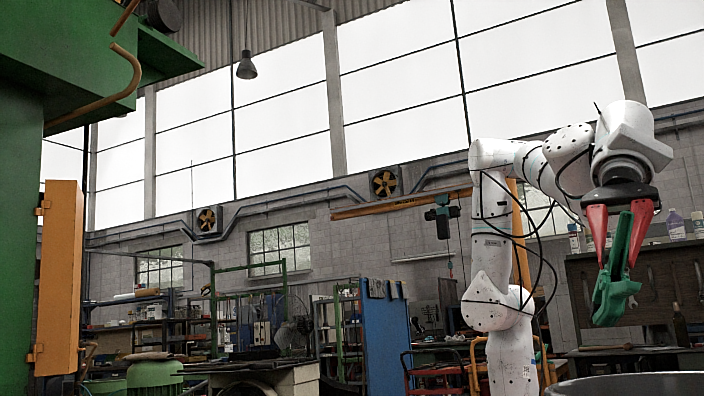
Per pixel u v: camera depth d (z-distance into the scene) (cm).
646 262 370.5
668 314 359.5
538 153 128.1
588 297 379.7
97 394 283.0
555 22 942.5
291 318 535.5
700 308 351.8
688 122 793.8
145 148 1366.8
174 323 820.2
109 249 1367.8
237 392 205.5
